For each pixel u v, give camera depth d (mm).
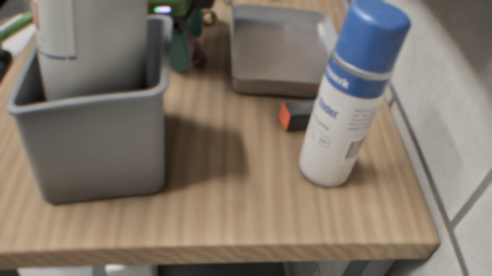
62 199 366
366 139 521
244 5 585
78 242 359
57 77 272
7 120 406
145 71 336
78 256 367
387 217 464
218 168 441
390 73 347
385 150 520
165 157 432
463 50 398
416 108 503
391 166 507
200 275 1081
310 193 454
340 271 793
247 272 1119
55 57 255
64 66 263
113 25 255
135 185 383
